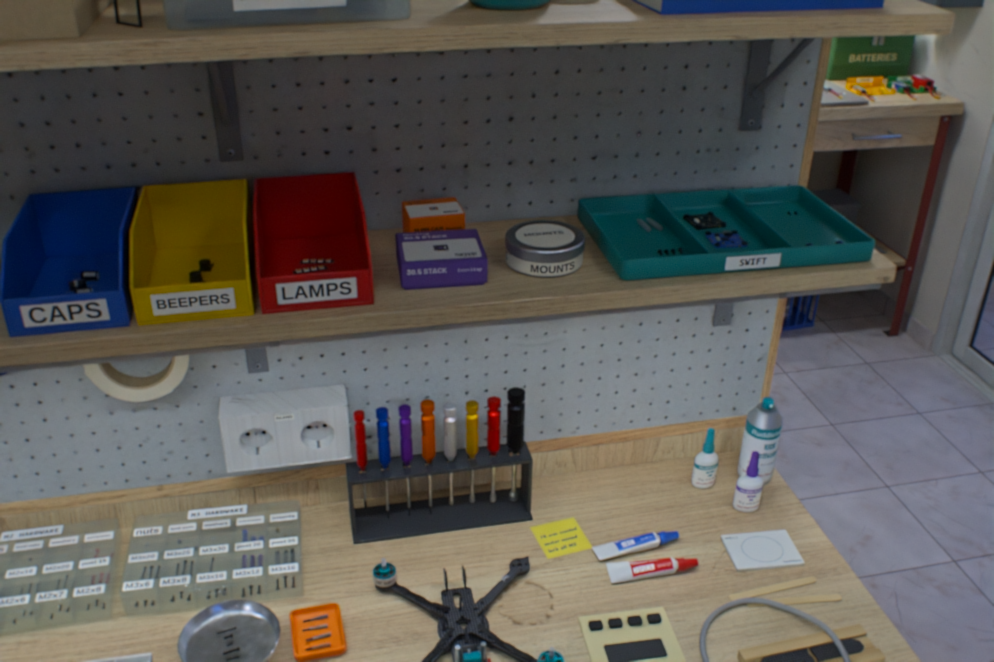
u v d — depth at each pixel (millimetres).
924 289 3283
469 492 1252
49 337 842
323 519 1202
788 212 1101
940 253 3180
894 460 2732
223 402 1112
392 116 1005
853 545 2416
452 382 1183
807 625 1052
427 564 1133
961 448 2784
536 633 1040
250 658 994
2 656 999
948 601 2243
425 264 916
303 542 1164
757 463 1189
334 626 1042
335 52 764
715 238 1034
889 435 2841
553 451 1269
